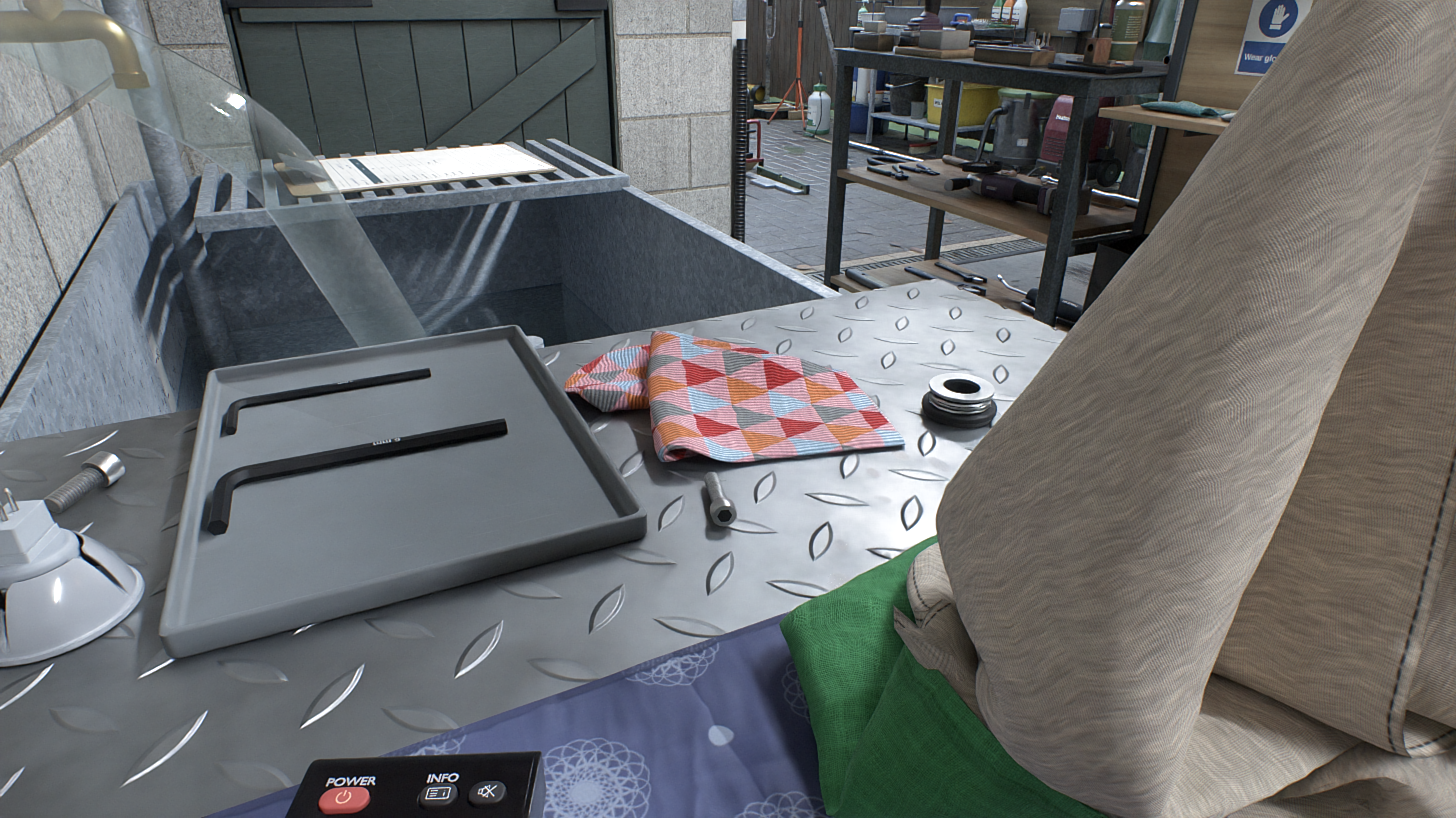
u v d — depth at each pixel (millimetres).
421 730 230
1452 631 159
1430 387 158
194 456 341
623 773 217
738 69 2570
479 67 2289
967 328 502
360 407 397
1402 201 131
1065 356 160
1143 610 141
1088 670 146
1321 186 129
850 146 6070
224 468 346
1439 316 156
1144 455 142
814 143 6180
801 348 473
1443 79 127
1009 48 2113
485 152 1206
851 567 295
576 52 2369
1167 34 3998
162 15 1917
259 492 330
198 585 279
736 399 394
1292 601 170
